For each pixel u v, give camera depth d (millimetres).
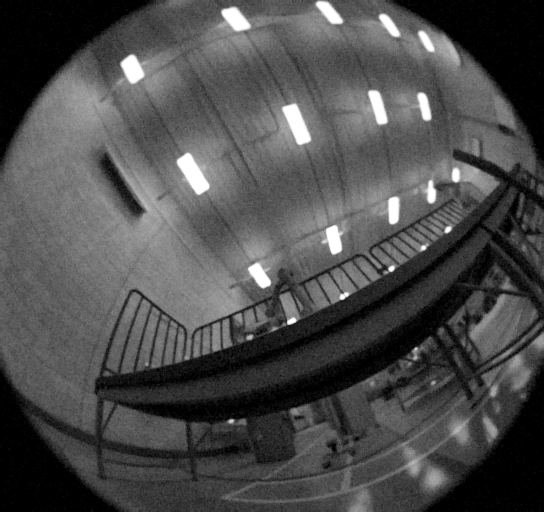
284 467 972
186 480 530
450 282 340
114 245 2568
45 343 630
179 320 3697
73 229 1596
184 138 4589
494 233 299
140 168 4150
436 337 825
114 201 2801
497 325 890
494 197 328
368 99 4468
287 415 1922
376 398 7990
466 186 618
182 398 435
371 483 249
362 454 707
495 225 299
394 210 6782
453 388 781
